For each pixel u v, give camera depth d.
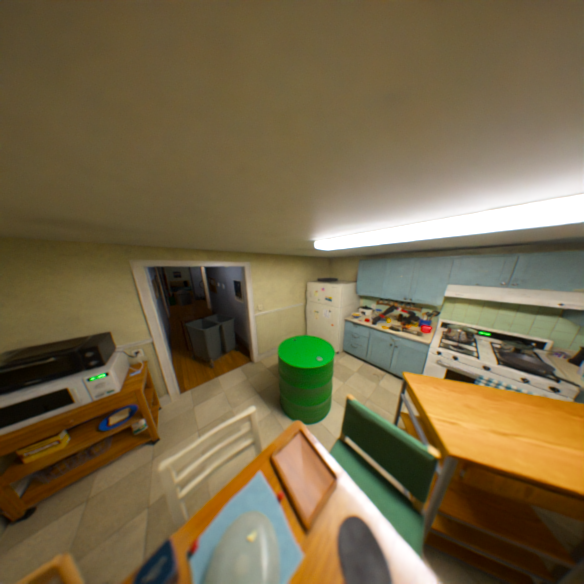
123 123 0.191
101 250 1.122
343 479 0.646
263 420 1.421
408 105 0.172
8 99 0.163
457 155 0.250
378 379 1.927
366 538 0.500
